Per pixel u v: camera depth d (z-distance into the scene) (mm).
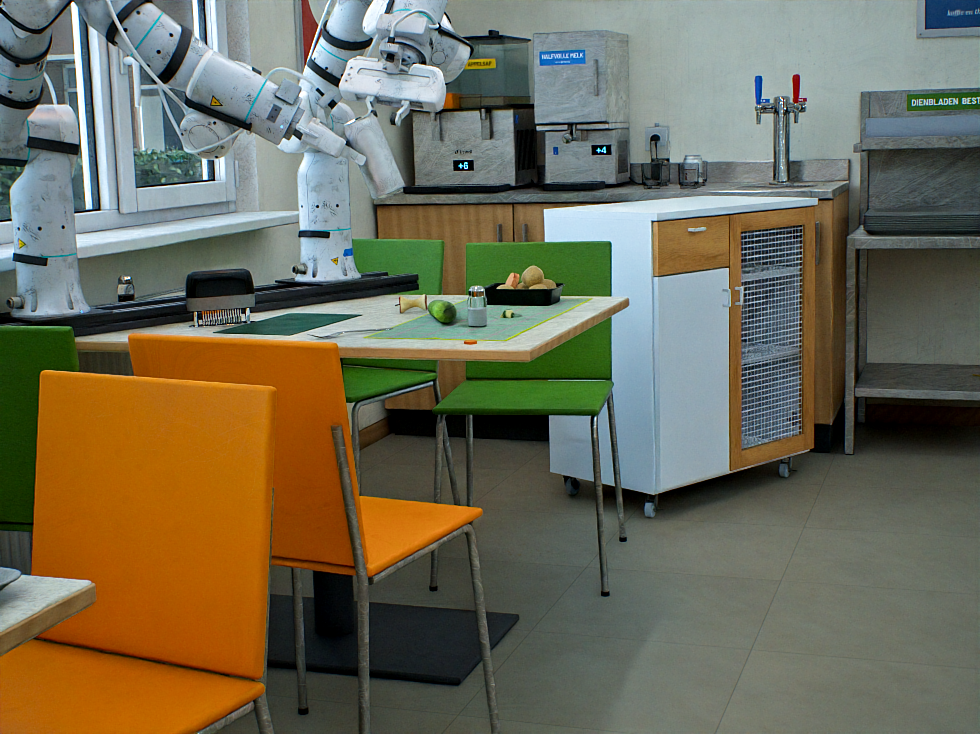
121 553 1954
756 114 5144
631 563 3851
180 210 4224
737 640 3262
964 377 5096
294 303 3412
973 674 3025
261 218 4182
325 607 3302
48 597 1317
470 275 3981
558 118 5283
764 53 5423
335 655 3193
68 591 1334
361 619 2314
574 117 5264
